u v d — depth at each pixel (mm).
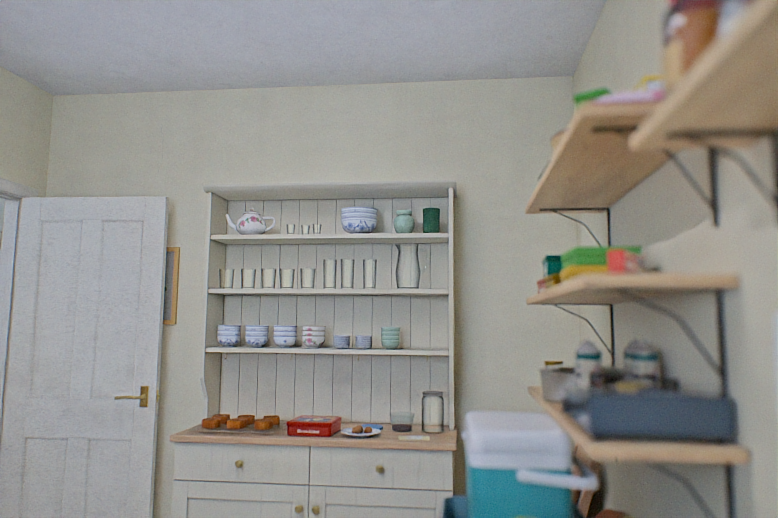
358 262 3034
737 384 1227
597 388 1499
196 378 3079
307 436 2581
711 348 1354
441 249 2993
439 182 2792
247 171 3174
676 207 1571
